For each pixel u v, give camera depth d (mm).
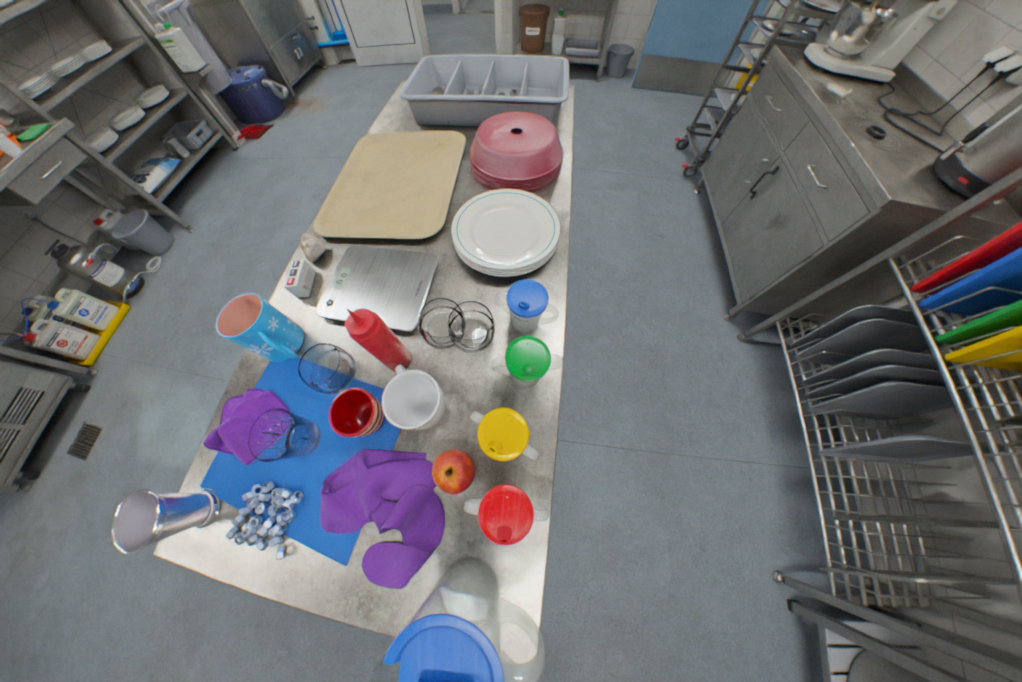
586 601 1040
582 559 1102
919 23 849
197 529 432
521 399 514
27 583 1047
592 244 1767
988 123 621
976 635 660
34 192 1157
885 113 907
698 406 1338
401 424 428
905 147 827
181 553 417
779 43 1234
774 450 1234
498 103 792
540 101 758
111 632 985
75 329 1473
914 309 719
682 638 968
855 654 790
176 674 935
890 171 768
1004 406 590
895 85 1032
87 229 1751
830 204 920
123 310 1669
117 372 1512
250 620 1024
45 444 1333
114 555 1113
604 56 2444
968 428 572
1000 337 533
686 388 1377
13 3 1059
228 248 1886
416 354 556
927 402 862
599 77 2701
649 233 1795
